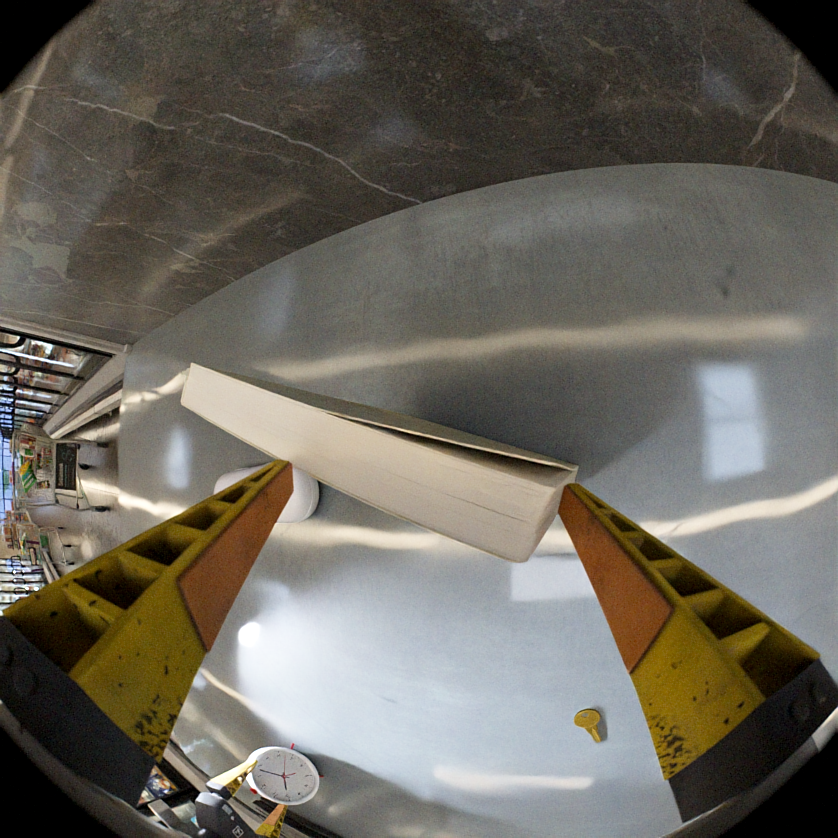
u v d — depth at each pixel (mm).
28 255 248
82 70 75
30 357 1356
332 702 330
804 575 151
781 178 174
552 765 217
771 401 193
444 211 340
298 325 404
